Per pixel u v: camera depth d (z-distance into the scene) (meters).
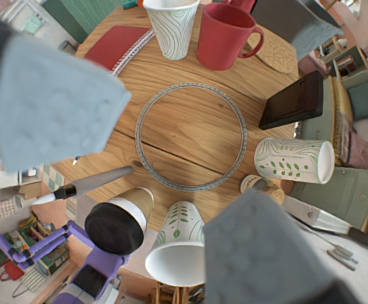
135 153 0.184
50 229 1.019
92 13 0.588
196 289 0.703
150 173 0.183
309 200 0.642
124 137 0.185
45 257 0.622
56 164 0.191
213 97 0.180
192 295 0.701
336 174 0.452
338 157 0.430
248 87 0.178
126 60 0.179
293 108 0.098
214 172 0.182
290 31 0.154
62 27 0.566
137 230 0.086
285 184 0.917
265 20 0.191
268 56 0.167
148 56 0.182
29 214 0.964
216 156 0.181
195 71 0.180
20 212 0.782
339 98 0.421
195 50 0.179
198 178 0.182
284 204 0.353
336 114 0.463
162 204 0.184
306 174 0.084
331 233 0.234
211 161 0.181
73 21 0.519
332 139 0.492
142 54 0.182
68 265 0.878
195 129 0.181
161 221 0.185
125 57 0.174
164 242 0.080
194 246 0.129
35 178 0.906
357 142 0.303
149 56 0.182
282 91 0.130
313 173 0.074
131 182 0.185
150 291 0.979
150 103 0.181
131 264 0.323
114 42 0.172
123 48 0.170
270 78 0.175
